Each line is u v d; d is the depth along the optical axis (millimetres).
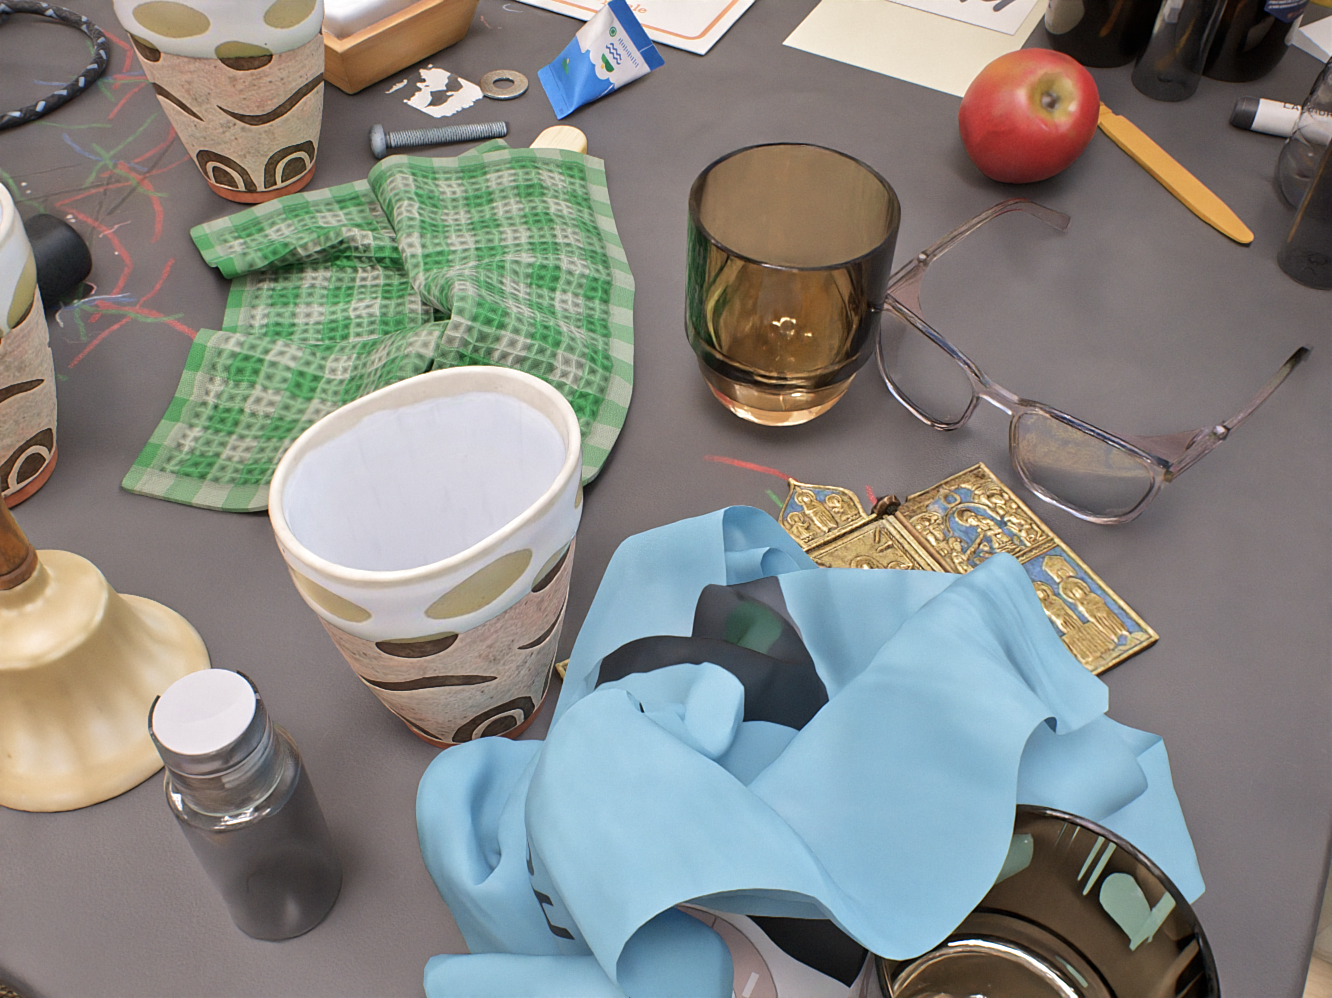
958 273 591
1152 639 456
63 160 629
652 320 565
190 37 538
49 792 403
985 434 525
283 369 523
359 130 651
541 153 618
